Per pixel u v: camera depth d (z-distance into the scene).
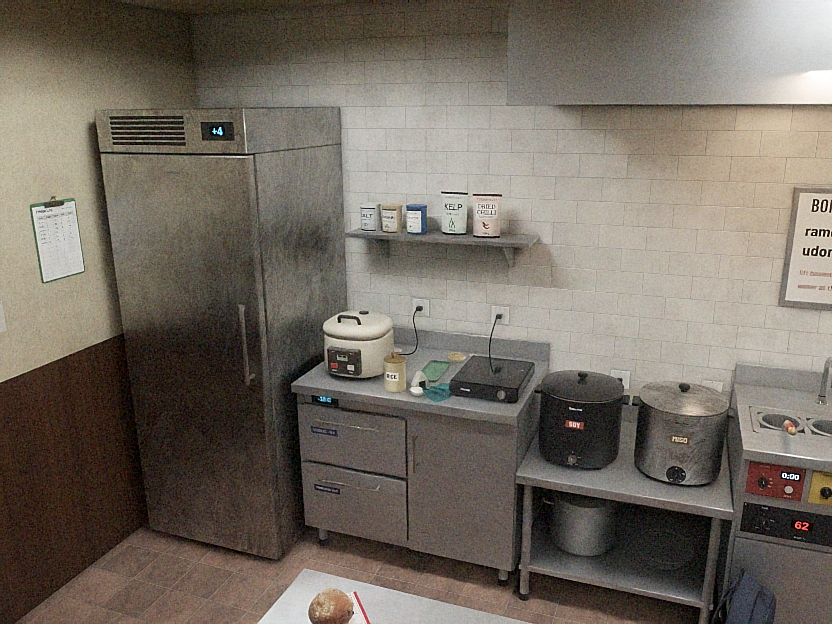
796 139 2.711
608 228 3.052
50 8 2.738
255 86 3.464
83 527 3.148
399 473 3.009
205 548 3.329
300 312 3.161
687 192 2.901
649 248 3.014
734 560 2.582
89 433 3.133
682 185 2.901
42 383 2.871
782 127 2.717
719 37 2.016
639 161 2.935
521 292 3.269
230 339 2.926
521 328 3.316
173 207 2.848
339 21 3.226
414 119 3.226
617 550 3.011
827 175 2.707
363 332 3.008
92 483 3.175
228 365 2.966
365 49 3.219
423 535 3.052
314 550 3.310
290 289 3.061
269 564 3.210
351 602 1.633
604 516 2.921
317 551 3.303
